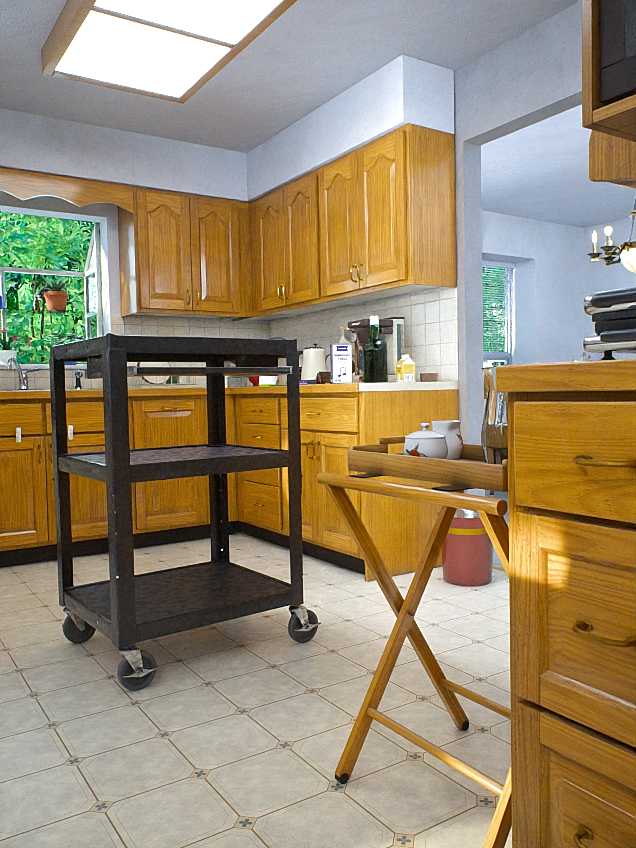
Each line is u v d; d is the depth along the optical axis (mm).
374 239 3541
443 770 1636
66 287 4701
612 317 1058
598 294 1019
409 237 3349
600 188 5624
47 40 3073
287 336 4896
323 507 3496
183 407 4112
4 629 2698
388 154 3421
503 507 1168
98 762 1705
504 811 1258
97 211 4424
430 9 2914
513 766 1110
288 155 4173
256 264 4616
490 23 3036
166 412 4065
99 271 4599
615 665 930
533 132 4351
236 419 4302
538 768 1042
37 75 3436
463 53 3304
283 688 2107
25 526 3658
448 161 3466
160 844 1389
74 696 2083
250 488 4139
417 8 2904
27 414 3647
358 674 2199
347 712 1941
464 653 2354
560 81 2967
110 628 2118
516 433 1052
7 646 2513
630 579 913
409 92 3323
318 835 1407
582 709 974
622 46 1124
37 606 2985
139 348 2083
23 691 2126
